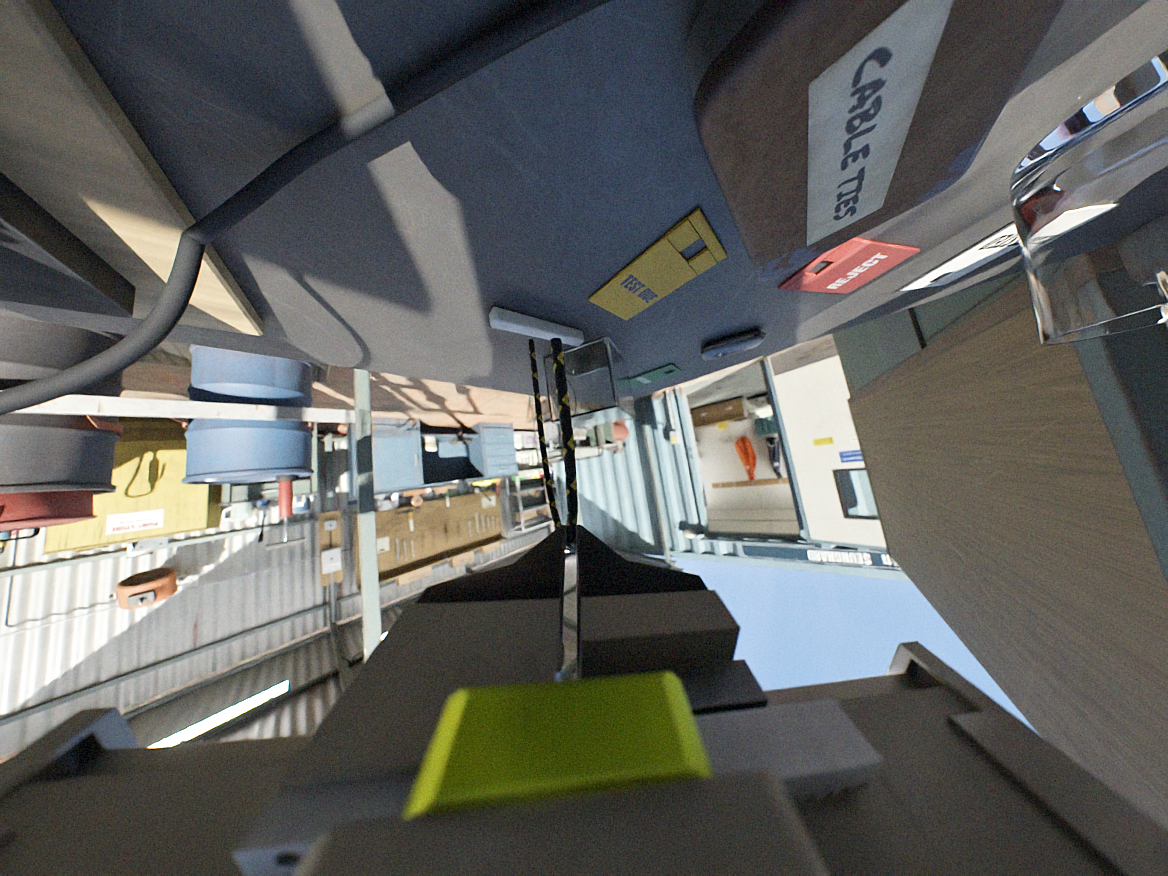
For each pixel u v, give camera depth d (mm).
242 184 93
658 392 3685
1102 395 300
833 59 62
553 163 103
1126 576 323
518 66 77
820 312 270
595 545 98
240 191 85
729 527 4121
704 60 69
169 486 1824
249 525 2390
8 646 1558
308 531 2672
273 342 182
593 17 70
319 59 69
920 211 154
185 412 890
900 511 1096
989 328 440
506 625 55
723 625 57
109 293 102
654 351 309
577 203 121
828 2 53
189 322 139
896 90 69
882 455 1158
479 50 69
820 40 58
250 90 72
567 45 74
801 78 64
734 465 5170
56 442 777
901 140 82
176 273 83
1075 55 91
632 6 69
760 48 59
